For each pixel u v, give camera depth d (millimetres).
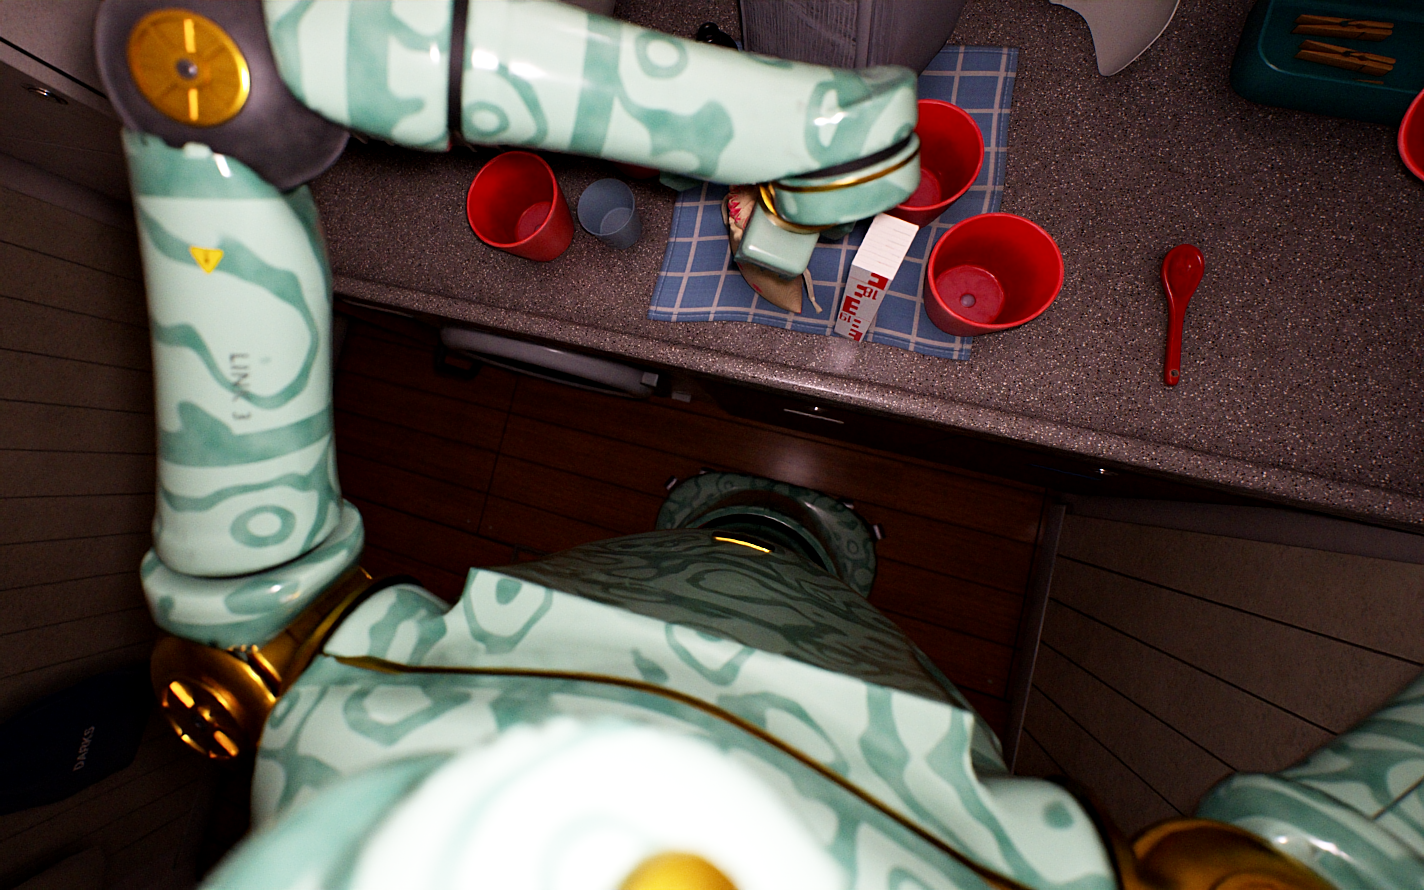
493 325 738
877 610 533
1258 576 766
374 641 320
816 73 296
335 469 340
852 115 286
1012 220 548
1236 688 761
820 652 350
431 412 1796
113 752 1365
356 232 821
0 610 1192
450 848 98
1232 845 254
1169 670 888
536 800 104
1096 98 633
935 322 621
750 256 427
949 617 1425
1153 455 564
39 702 1240
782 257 422
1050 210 629
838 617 458
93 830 1469
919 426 839
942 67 671
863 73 323
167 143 243
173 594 299
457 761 114
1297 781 281
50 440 1209
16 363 1131
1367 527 654
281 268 272
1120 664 1008
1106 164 623
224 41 227
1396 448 541
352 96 248
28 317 1133
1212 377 579
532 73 262
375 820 116
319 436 318
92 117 713
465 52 253
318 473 322
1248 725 730
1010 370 620
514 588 348
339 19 238
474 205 684
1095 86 634
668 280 712
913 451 1259
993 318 619
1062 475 1010
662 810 105
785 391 664
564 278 744
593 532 1642
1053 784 284
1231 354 578
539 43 259
